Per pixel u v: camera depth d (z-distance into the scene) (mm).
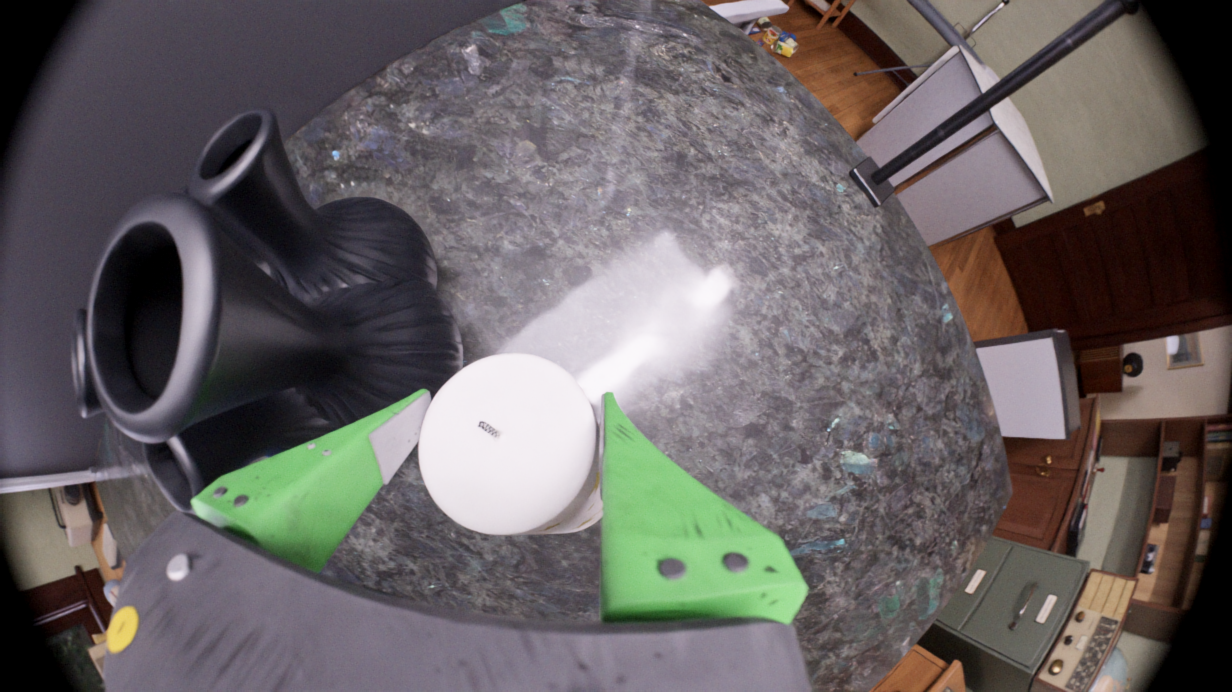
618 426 105
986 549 634
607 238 323
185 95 125
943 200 821
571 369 308
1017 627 328
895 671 564
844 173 366
